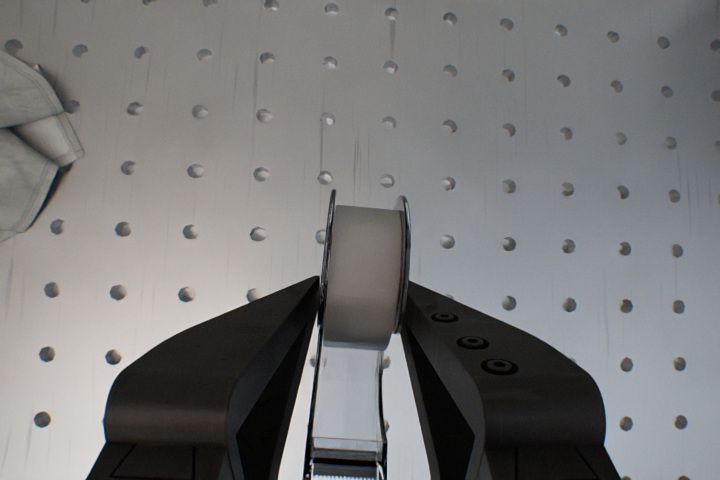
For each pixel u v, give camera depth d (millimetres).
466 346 86
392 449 356
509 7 404
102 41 369
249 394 79
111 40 370
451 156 385
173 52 373
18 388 336
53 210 352
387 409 359
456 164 385
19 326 341
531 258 382
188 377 72
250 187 367
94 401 340
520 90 397
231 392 70
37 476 331
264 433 103
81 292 348
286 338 104
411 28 394
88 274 350
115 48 370
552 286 381
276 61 380
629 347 381
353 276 114
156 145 364
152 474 65
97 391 341
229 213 364
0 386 335
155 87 369
